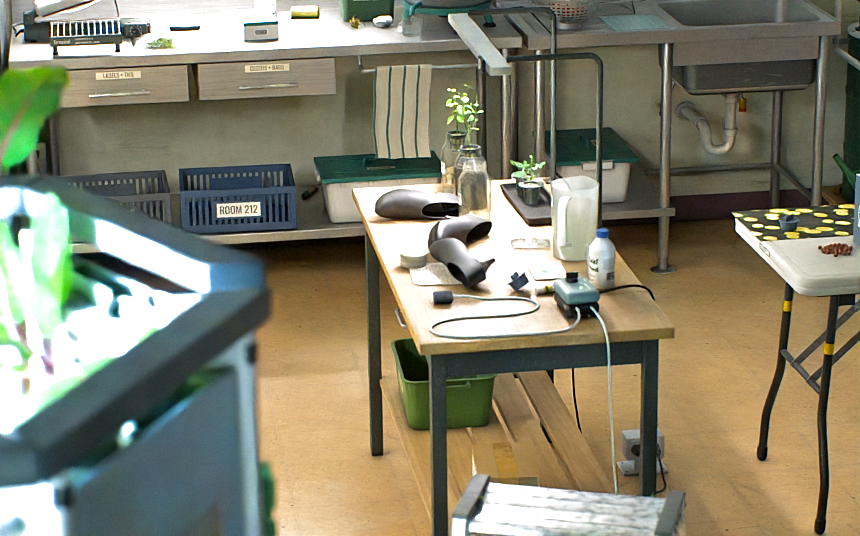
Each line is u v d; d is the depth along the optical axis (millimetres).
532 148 8541
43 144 8201
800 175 8748
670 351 7361
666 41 7844
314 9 8073
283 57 7647
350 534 6062
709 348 7383
